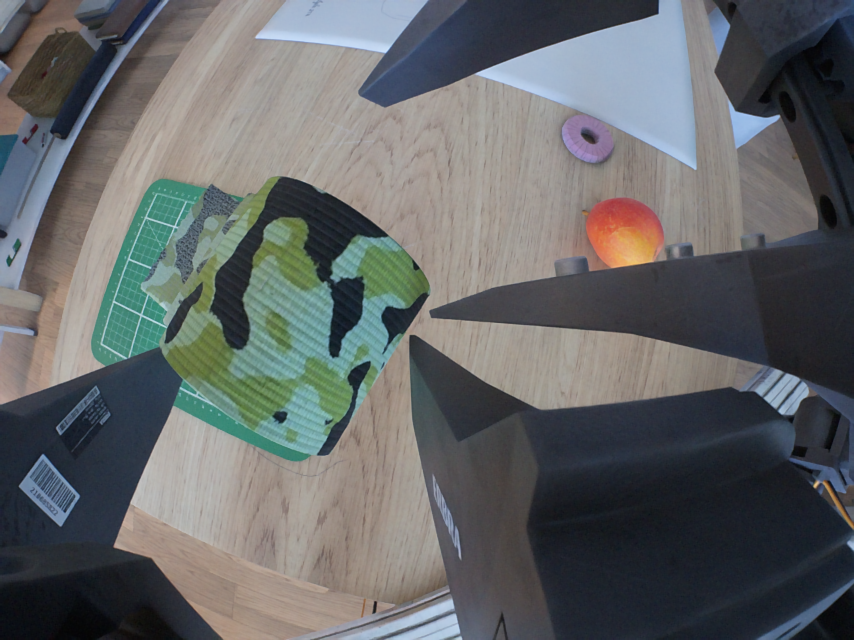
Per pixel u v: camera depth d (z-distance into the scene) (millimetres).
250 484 332
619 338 369
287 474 336
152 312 340
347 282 81
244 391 73
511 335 362
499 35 69
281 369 76
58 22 1360
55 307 1179
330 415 86
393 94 80
